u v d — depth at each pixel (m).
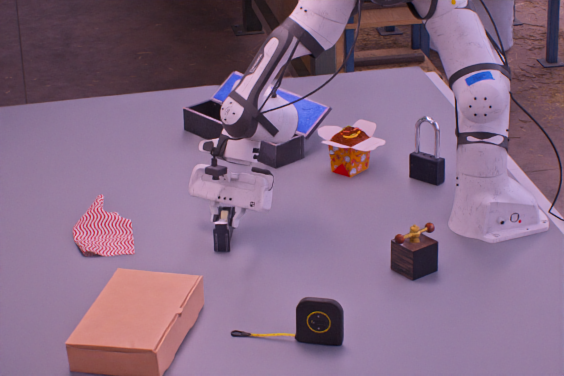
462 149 3.347
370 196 3.607
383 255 3.330
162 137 3.967
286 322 3.074
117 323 2.946
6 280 3.265
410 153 3.673
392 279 3.228
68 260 3.345
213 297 3.177
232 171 3.759
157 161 3.826
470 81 3.210
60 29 7.044
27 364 2.945
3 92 6.316
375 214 3.517
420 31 6.277
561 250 3.327
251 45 6.758
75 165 3.817
